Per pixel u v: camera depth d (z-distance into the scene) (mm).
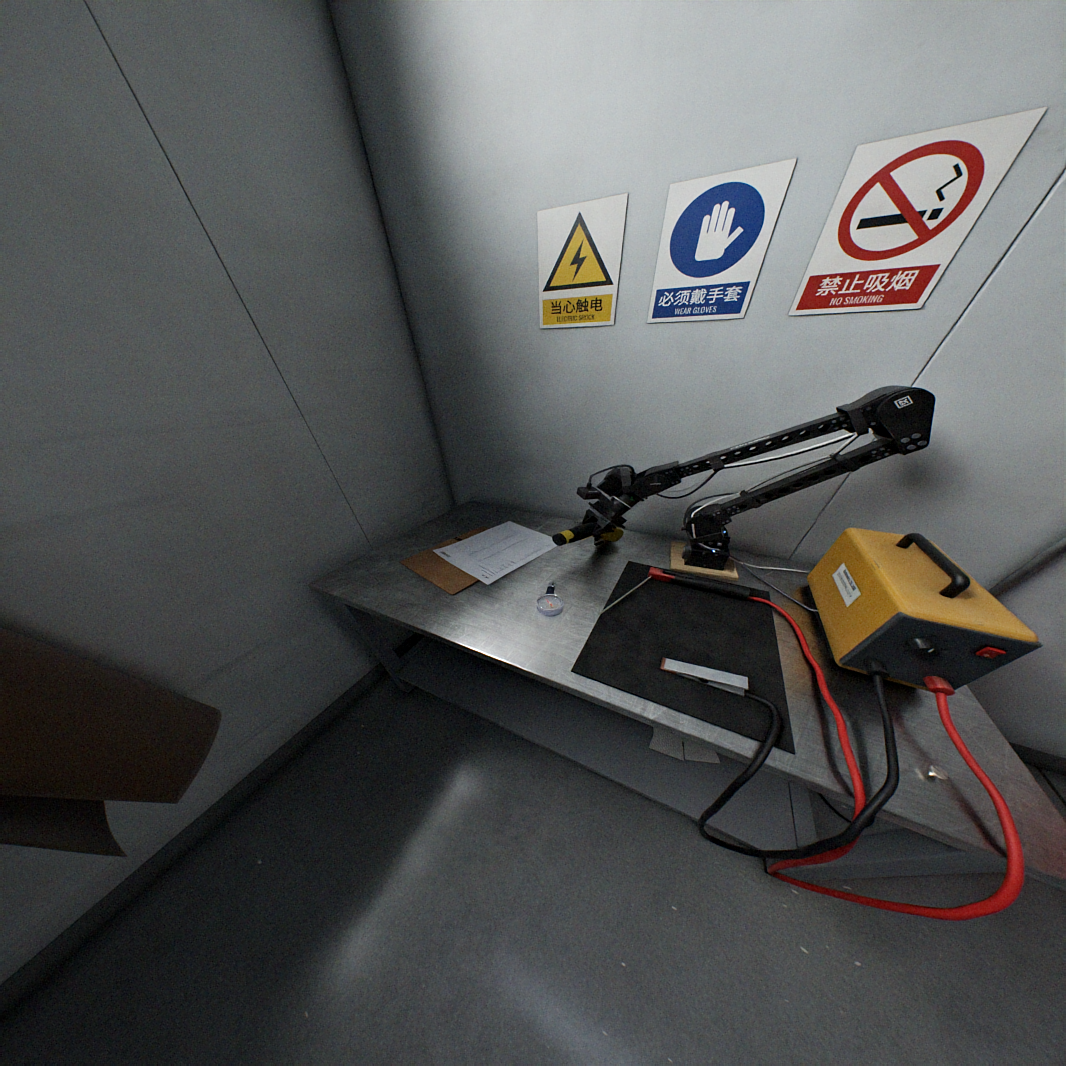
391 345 867
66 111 400
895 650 464
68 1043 571
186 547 622
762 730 449
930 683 458
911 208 457
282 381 678
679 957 649
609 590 734
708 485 829
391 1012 596
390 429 942
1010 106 388
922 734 446
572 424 878
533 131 564
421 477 1106
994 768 408
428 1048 564
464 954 654
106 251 453
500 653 576
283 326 652
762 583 754
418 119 617
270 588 781
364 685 1162
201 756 568
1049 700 814
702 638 600
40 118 388
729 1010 595
